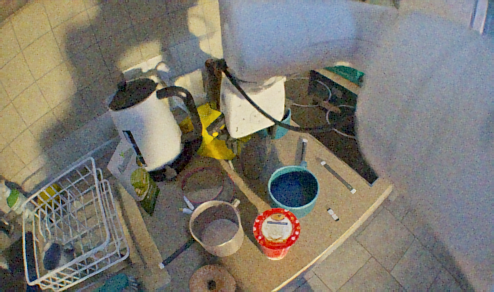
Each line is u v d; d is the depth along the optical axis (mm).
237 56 161
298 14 153
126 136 444
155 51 541
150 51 532
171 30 528
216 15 571
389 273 1046
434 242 1095
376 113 68
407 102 55
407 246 1133
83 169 584
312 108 671
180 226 454
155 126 455
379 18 139
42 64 349
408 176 61
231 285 346
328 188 489
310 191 465
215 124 363
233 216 432
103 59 462
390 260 1100
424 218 64
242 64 165
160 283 365
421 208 61
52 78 390
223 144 583
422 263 1024
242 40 152
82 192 498
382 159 73
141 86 427
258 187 507
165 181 536
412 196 64
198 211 399
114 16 408
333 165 530
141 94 409
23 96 349
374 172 497
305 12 155
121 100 403
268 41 152
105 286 322
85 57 425
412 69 52
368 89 70
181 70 627
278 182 480
